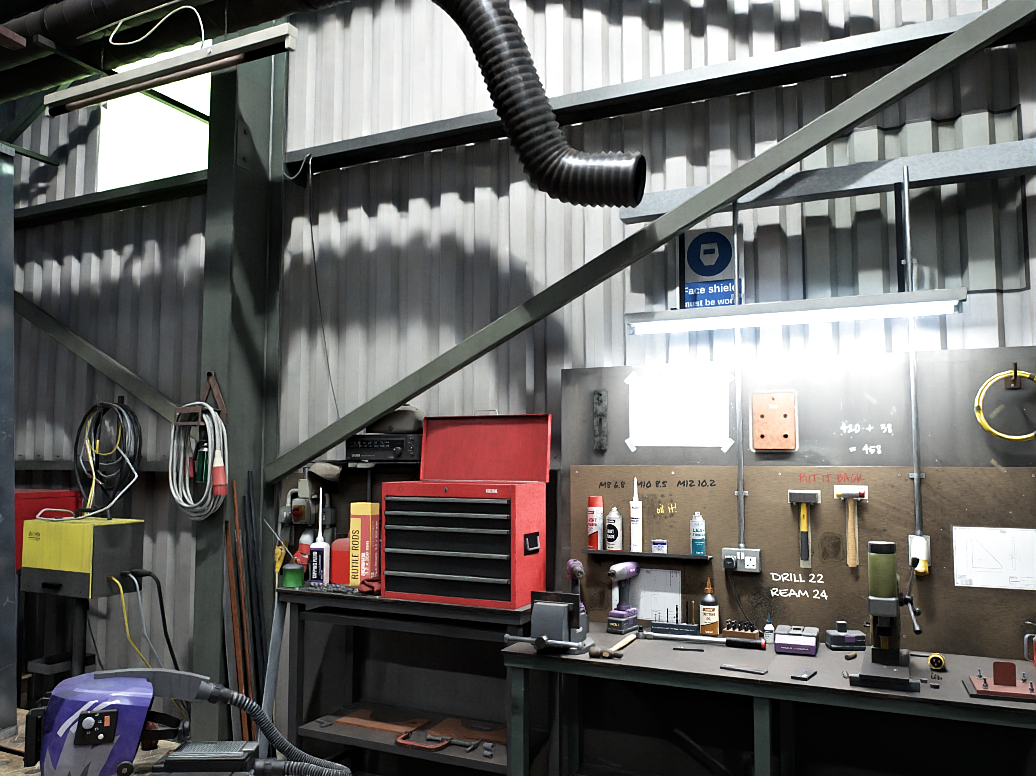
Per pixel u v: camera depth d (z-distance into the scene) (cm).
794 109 355.0
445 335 419.2
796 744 314.1
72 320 549.3
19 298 525.5
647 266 376.3
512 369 401.0
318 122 470.7
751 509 325.9
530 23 412.8
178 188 507.2
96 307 542.4
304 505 433.8
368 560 378.0
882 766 300.8
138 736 189.5
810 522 315.9
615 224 387.2
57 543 405.0
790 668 273.4
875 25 340.4
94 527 396.0
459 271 420.4
